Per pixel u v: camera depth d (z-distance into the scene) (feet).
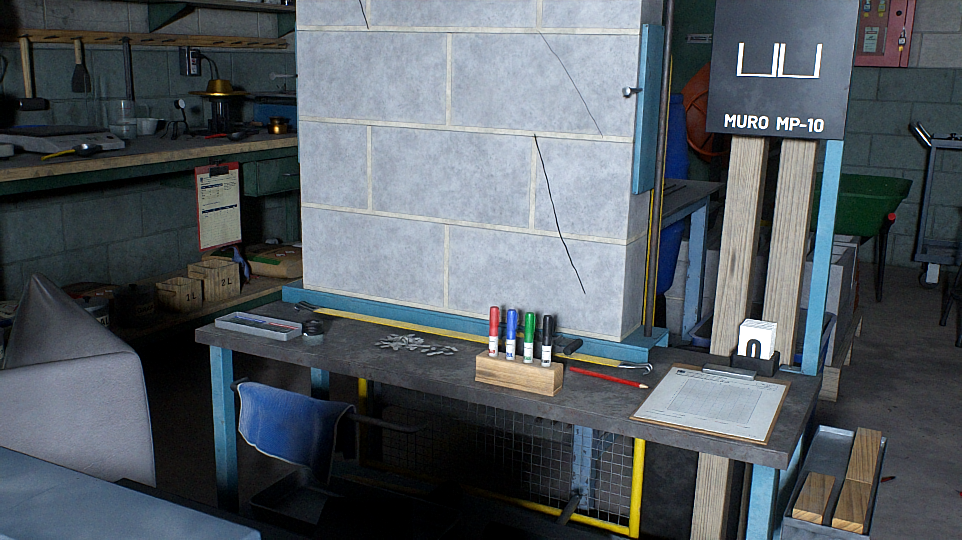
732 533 7.126
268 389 6.051
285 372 11.394
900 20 16.902
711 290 11.344
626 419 5.004
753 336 5.729
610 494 8.427
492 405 5.387
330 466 5.834
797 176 5.906
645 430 4.961
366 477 7.439
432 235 6.423
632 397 5.329
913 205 17.844
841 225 15.487
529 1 5.734
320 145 6.714
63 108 11.565
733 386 5.503
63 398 4.656
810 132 5.452
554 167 5.886
